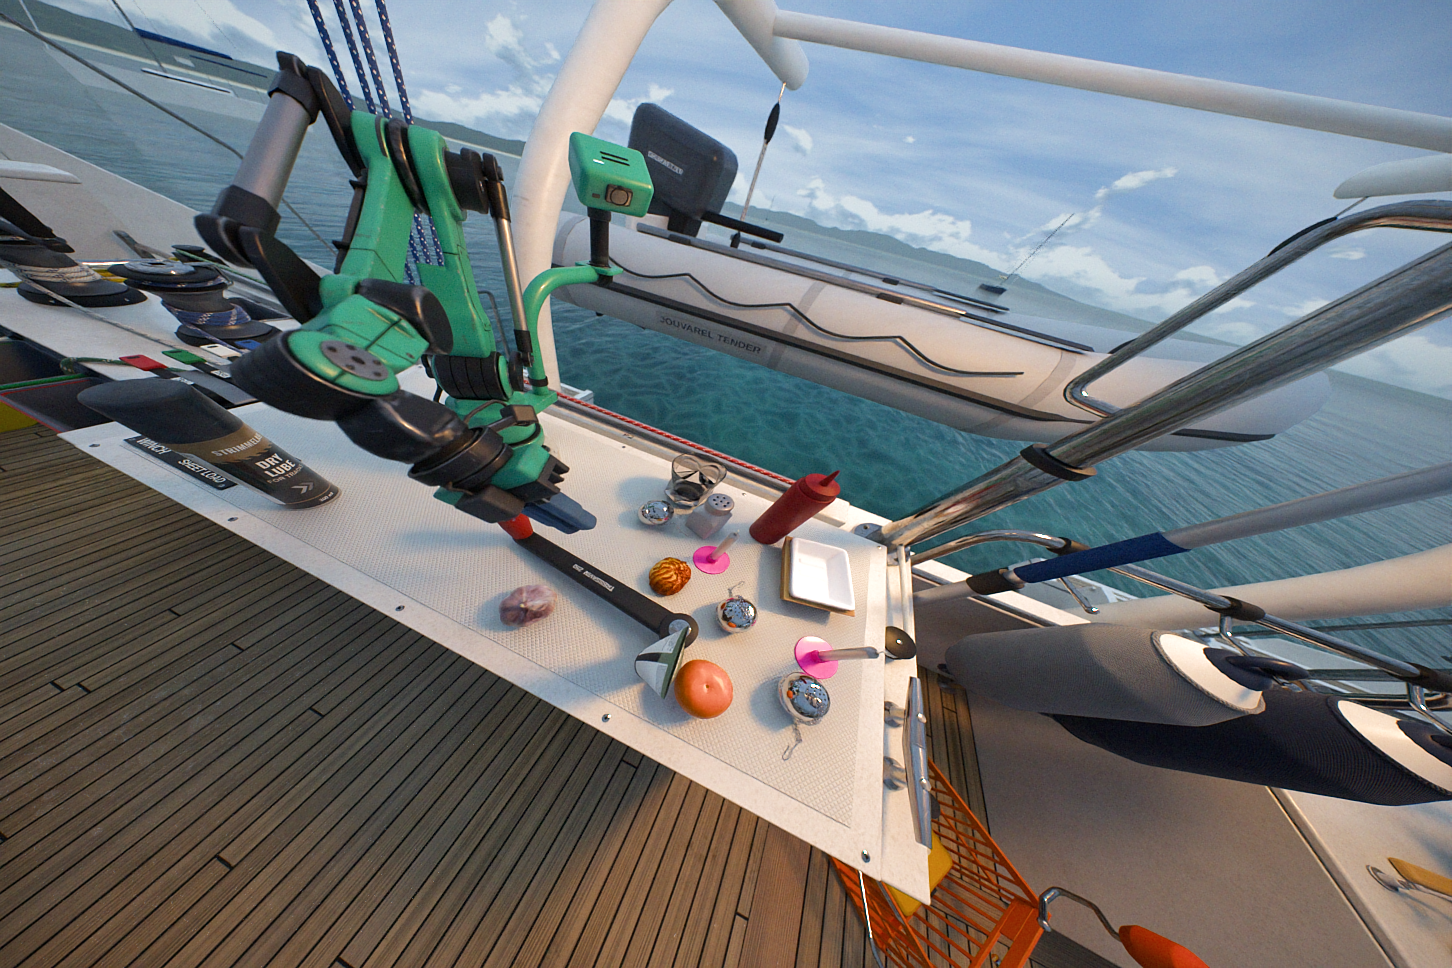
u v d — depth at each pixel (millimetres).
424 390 613
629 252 1160
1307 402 971
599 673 320
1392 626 1152
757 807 270
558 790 763
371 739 766
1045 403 985
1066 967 713
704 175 1294
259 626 886
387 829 673
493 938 604
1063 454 343
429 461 168
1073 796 769
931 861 741
